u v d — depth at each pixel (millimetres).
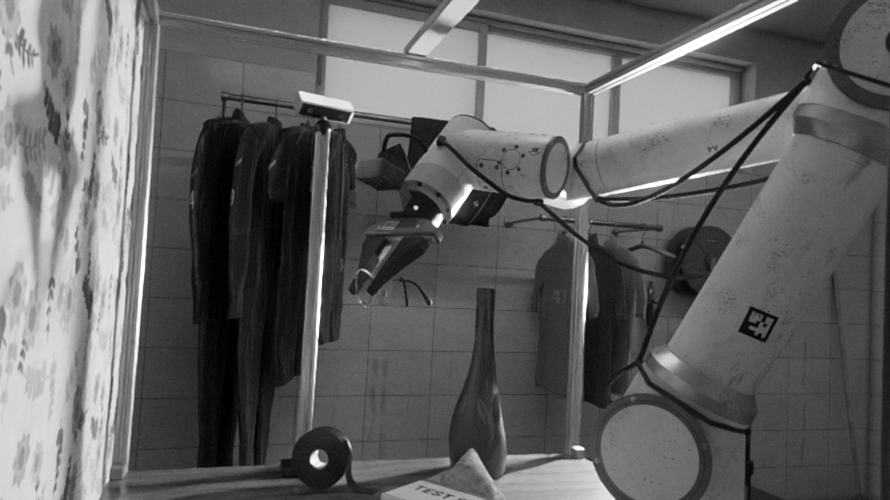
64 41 541
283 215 2296
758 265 615
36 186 487
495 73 1185
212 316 2238
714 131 784
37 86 475
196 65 2715
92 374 761
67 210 586
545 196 812
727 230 3592
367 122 3029
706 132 789
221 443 2380
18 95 434
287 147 2255
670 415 634
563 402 3241
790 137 747
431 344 3023
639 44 3478
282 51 2830
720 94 3765
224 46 2753
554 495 982
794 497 3700
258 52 2797
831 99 588
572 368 1220
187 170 2695
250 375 2319
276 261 2497
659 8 3451
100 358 806
